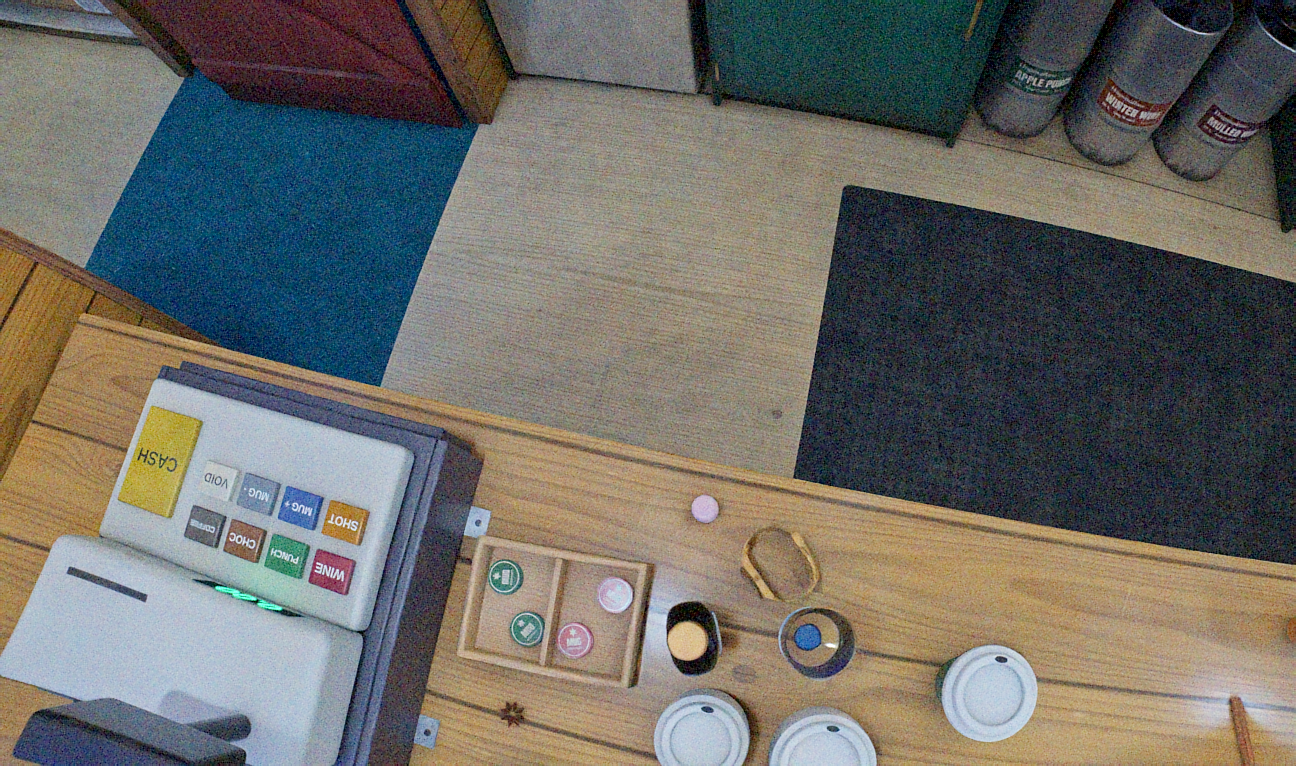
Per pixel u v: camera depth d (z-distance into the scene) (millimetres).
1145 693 674
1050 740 665
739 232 1894
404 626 627
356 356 1813
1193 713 665
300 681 529
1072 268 1848
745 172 1948
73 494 753
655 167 1958
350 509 610
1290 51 1411
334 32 1634
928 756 665
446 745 673
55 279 815
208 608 546
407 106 1946
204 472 620
